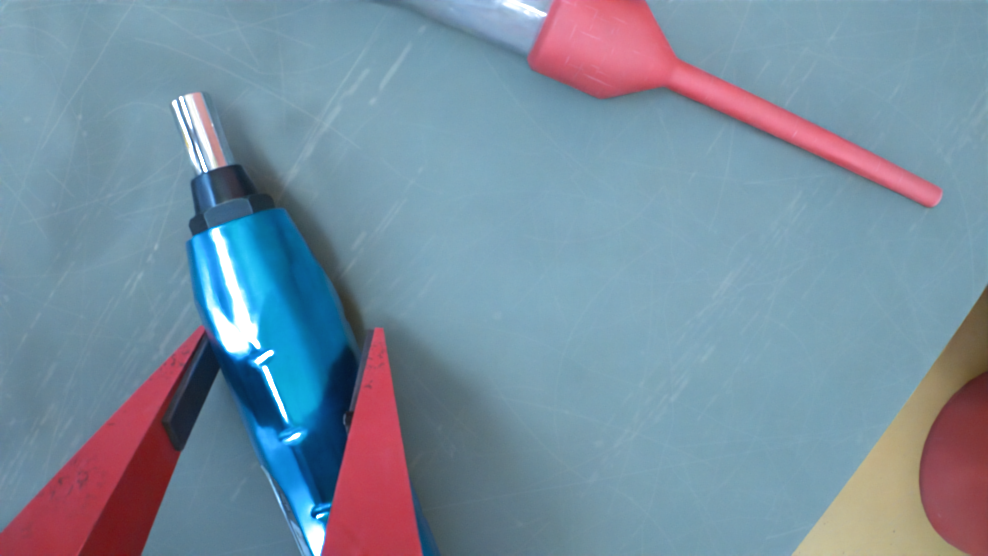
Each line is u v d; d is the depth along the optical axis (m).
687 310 0.183
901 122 0.182
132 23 0.169
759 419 0.186
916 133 0.182
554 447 0.183
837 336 0.186
